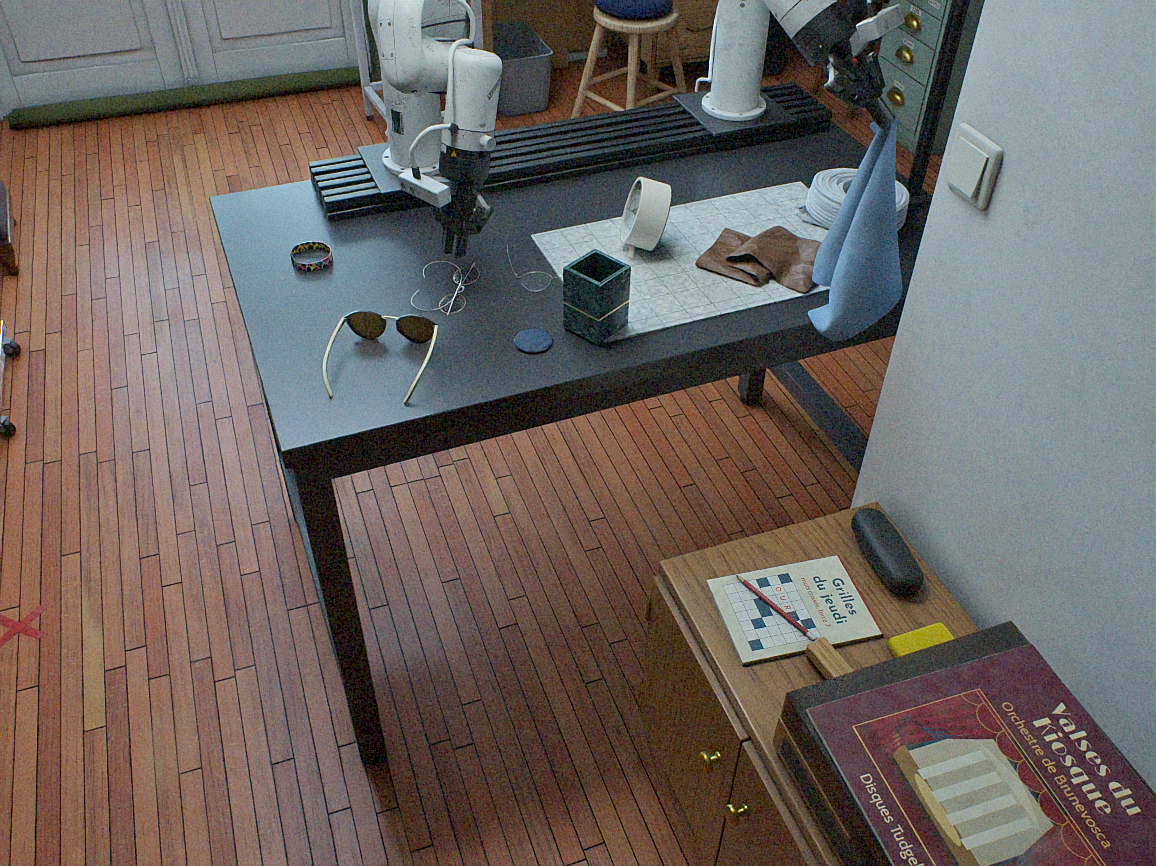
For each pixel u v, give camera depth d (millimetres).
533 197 1881
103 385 2719
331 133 3800
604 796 1884
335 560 1554
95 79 3856
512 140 1966
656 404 2697
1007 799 1153
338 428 1411
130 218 3338
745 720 1377
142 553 2294
